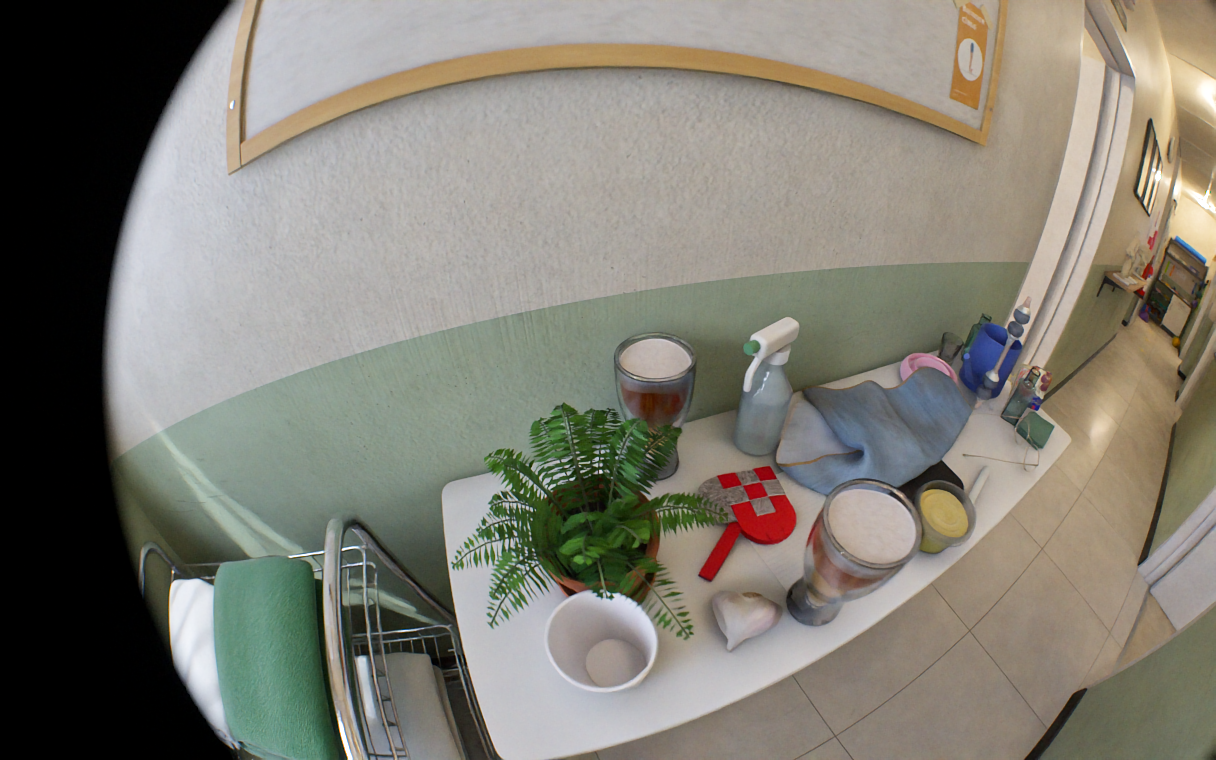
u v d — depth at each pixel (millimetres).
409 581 429
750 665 352
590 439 350
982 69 439
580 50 258
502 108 273
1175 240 4036
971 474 588
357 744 119
